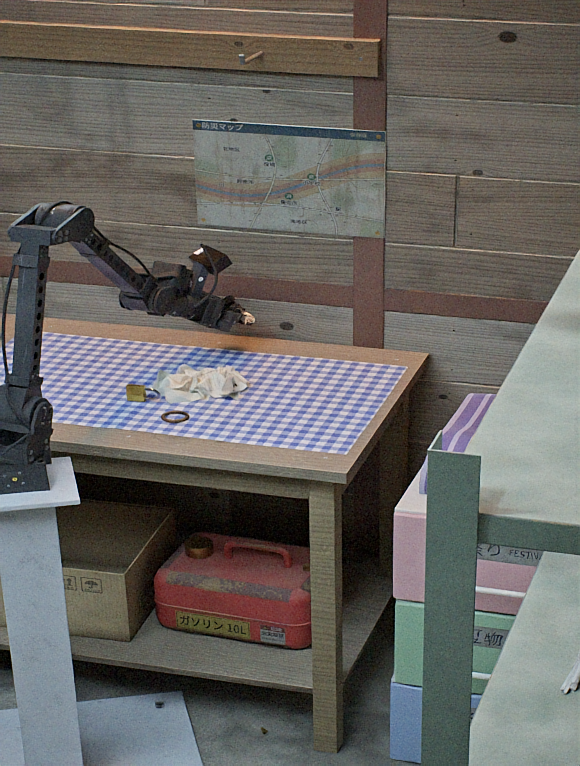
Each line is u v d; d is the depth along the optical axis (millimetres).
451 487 1297
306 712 3707
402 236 3538
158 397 3438
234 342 3720
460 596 1348
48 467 3166
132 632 3673
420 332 3645
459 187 3451
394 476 3752
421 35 3308
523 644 1754
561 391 1501
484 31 3273
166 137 3563
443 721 1418
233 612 3613
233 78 3454
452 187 3454
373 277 3601
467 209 3471
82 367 3609
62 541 3950
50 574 3172
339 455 3231
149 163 3603
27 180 3701
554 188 3400
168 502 4056
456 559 1331
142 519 3857
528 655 1736
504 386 1511
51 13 3485
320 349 3680
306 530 3994
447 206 3478
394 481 3759
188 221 3650
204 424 3356
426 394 3719
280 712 3708
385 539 3846
